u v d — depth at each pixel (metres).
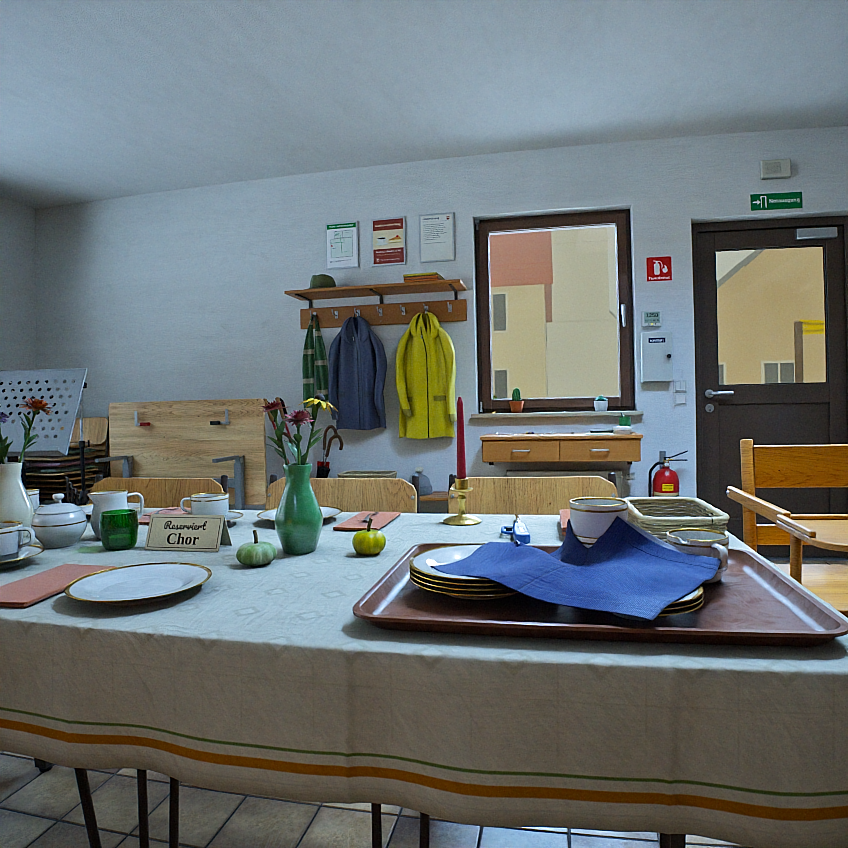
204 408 3.973
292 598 0.796
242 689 0.645
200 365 4.306
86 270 4.491
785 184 3.500
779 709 0.536
